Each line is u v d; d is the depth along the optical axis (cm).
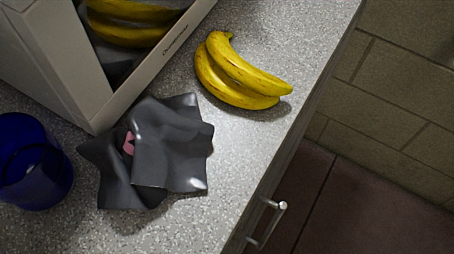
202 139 43.5
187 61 52.7
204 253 39.7
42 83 38.1
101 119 42.3
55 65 31.7
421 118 105.6
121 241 40.2
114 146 40.9
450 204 130.3
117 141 43.5
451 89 92.0
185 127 41.9
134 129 39.3
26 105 48.6
